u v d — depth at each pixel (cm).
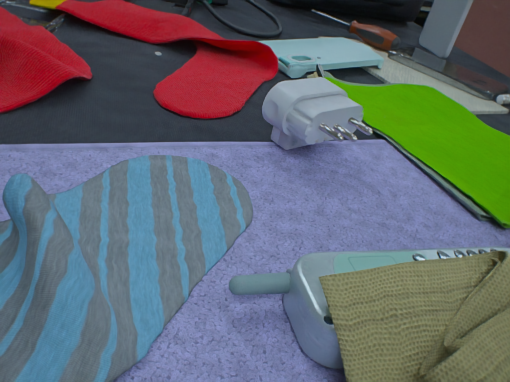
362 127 31.4
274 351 18.8
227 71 44.5
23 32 38.4
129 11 49.3
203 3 61.8
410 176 34.2
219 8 66.2
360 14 79.9
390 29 78.8
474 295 19.2
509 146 42.3
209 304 20.2
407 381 17.5
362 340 17.2
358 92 47.2
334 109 30.4
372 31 63.1
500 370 16.7
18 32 38.2
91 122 31.9
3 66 33.8
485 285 19.2
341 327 17.2
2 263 18.5
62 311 16.1
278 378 17.8
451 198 32.7
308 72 50.6
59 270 16.7
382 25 80.2
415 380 17.6
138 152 29.2
